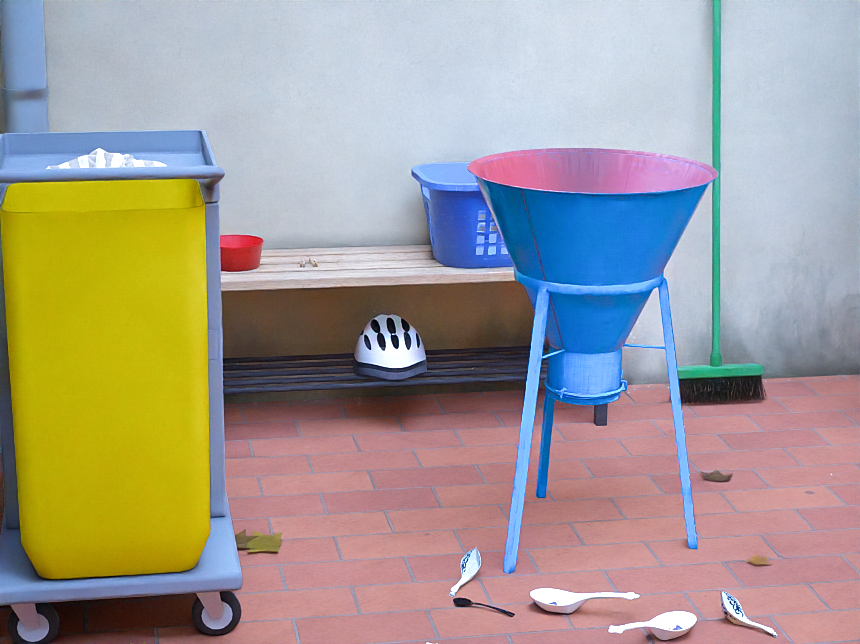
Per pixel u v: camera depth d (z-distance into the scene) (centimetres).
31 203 336.9
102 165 365.2
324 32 466.2
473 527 401.7
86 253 312.0
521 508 374.9
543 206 354.1
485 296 494.5
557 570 378.2
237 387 488.4
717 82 481.5
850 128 501.0
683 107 490.1
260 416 478.2
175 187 341.2
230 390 453.7
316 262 459.4
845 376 520.5
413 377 469.4
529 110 482.2
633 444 459.0
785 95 494.7
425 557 384.4
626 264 361.4
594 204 350.3
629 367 508.4
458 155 482.0
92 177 304.1
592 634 347.5
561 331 374.5
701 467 442.4
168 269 315.5
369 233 483.3
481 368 500.1
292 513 408.9
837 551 390.1
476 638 345.2
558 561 383.0
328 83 470.0
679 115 490.5
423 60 473.1
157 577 333.5
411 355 462.3
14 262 310.5
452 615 355.5
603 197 349.1
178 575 334.4
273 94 468.1
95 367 318.0
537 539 395.1
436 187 448.4
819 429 472.5
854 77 497.0
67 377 317.5
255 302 482.7
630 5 479.4
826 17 490.7
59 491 323.3
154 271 315.1
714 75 481.5
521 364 481.5
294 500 417.0
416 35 470.9
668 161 390.8
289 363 477.0
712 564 382.3
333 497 419.3
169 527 329.2
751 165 498.5
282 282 445.7
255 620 352.1
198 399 323.8
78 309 314.4
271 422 473.3
